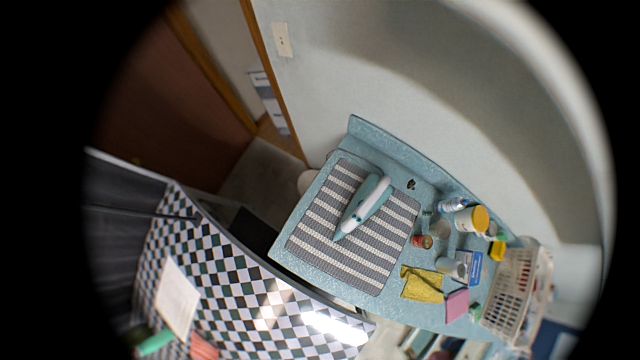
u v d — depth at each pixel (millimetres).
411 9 118
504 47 88
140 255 315
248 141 1354
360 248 457
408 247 477
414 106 319
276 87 472
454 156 382
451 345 705
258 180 1353
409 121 373
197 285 372
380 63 253
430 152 433
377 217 484
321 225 459
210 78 605
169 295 325
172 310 310
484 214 424
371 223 478
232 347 333
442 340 786
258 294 409
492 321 382
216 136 937
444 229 447
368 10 146
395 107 355
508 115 177
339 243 453
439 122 316
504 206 388
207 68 530
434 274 461
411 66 226
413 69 230
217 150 1022
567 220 185
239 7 388
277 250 428
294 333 392
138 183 270
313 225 456
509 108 165
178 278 358
